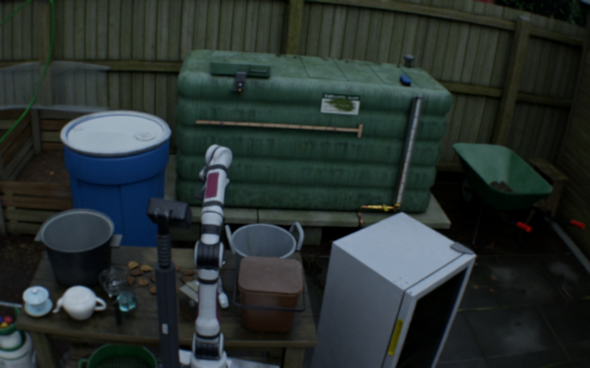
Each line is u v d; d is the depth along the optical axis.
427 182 3.671
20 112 3.939
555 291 3.459
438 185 4.851
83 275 1.831
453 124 4.630
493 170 4.255
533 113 4.662
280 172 3.508
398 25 4.163
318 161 3.526
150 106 4.256
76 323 1.699
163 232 1.193
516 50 4.205
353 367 2.349
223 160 1.393
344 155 3.501
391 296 2.061
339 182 3.591
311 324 1.861
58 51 3.933
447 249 2.290
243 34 4.069
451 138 4.693
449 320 2.414
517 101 4.588
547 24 4.257
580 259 3.863
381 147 3.507
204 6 3.930
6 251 3.219
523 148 4.828
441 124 3.484
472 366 2.767
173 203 1.214
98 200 2.654
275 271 1.795
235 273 2.086
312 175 3.544
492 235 4.117
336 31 4.139
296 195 3.602
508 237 4.109
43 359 1.753
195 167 3.425
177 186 3.533
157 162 2.703
